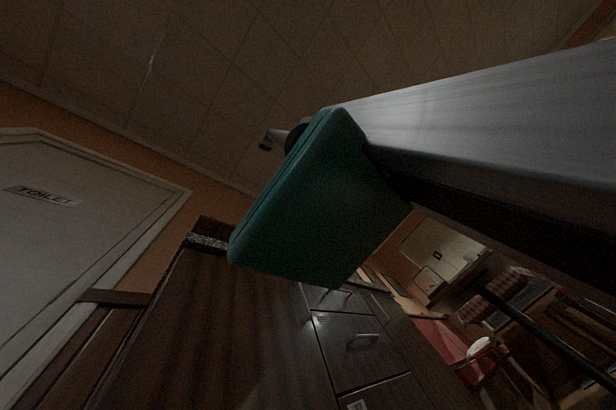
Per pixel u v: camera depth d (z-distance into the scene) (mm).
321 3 1772
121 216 948
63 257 654
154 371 242
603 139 77
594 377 763
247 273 507
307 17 1787
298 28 1803
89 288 603
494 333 2346
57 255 649
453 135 134
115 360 517
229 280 448
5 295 504
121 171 1243
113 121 1643
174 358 265
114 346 539
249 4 1598
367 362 499
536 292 2316
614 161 72
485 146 113
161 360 255
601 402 1133
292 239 252
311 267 299
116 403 204
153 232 955
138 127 1725
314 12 1788
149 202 1163
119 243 811
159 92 1661
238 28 1647
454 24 2367
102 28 1376
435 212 263
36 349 450
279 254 257
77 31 1342
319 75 2077
